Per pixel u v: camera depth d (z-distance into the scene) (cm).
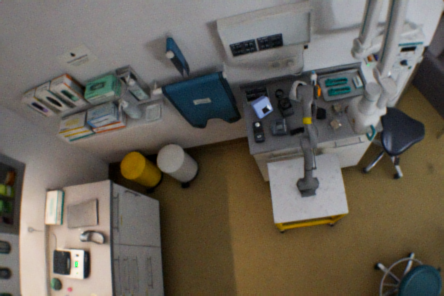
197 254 241.7
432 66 166.5
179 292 234.1
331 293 199.3
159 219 251.7
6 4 90.2
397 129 174.5
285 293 210.2
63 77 144.1
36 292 158.2
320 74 167.4
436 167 202.7
